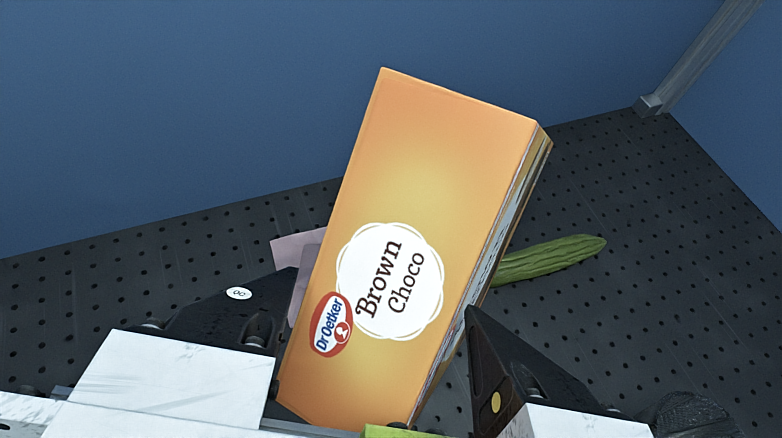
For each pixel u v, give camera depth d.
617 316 0.542
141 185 0.484
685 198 0.654
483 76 0.546
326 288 0.183
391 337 0.175
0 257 0.495
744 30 0.616
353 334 0.181
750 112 0.635
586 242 0.554
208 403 0.107
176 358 0.114
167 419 0.101
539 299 0.542
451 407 0.465
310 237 0.549
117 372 0.107
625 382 0.499
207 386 0.110
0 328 0.459
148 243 0.526
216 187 0.532
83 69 0.357
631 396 0.491
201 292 0.502
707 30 0.632
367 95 0.499
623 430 0.137
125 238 0.527
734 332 0.547
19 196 0.436
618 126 0.721
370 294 0.176
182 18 0.353
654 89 0.731
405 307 0.171
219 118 0.449
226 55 0.394
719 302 0.567
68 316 0.477
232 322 0.135
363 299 0.178
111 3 0.325
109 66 0.363
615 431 0.135
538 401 0.139
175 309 0.489
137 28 0.347
